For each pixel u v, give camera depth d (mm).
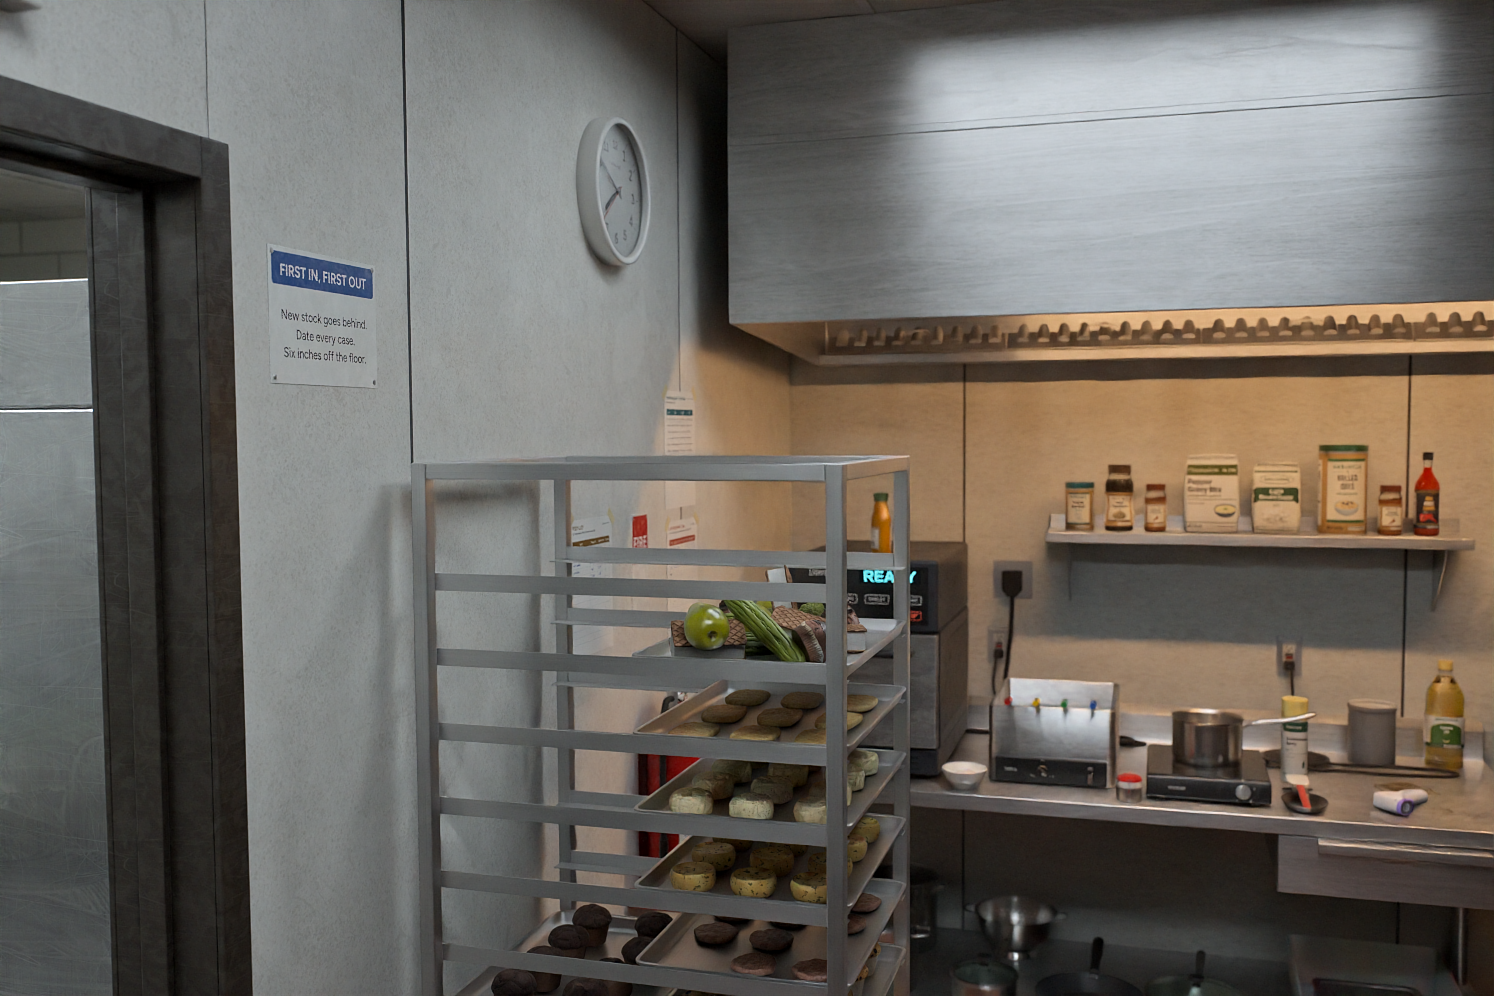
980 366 4042
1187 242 2911
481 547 2294
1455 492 3690
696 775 2123
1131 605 3956
